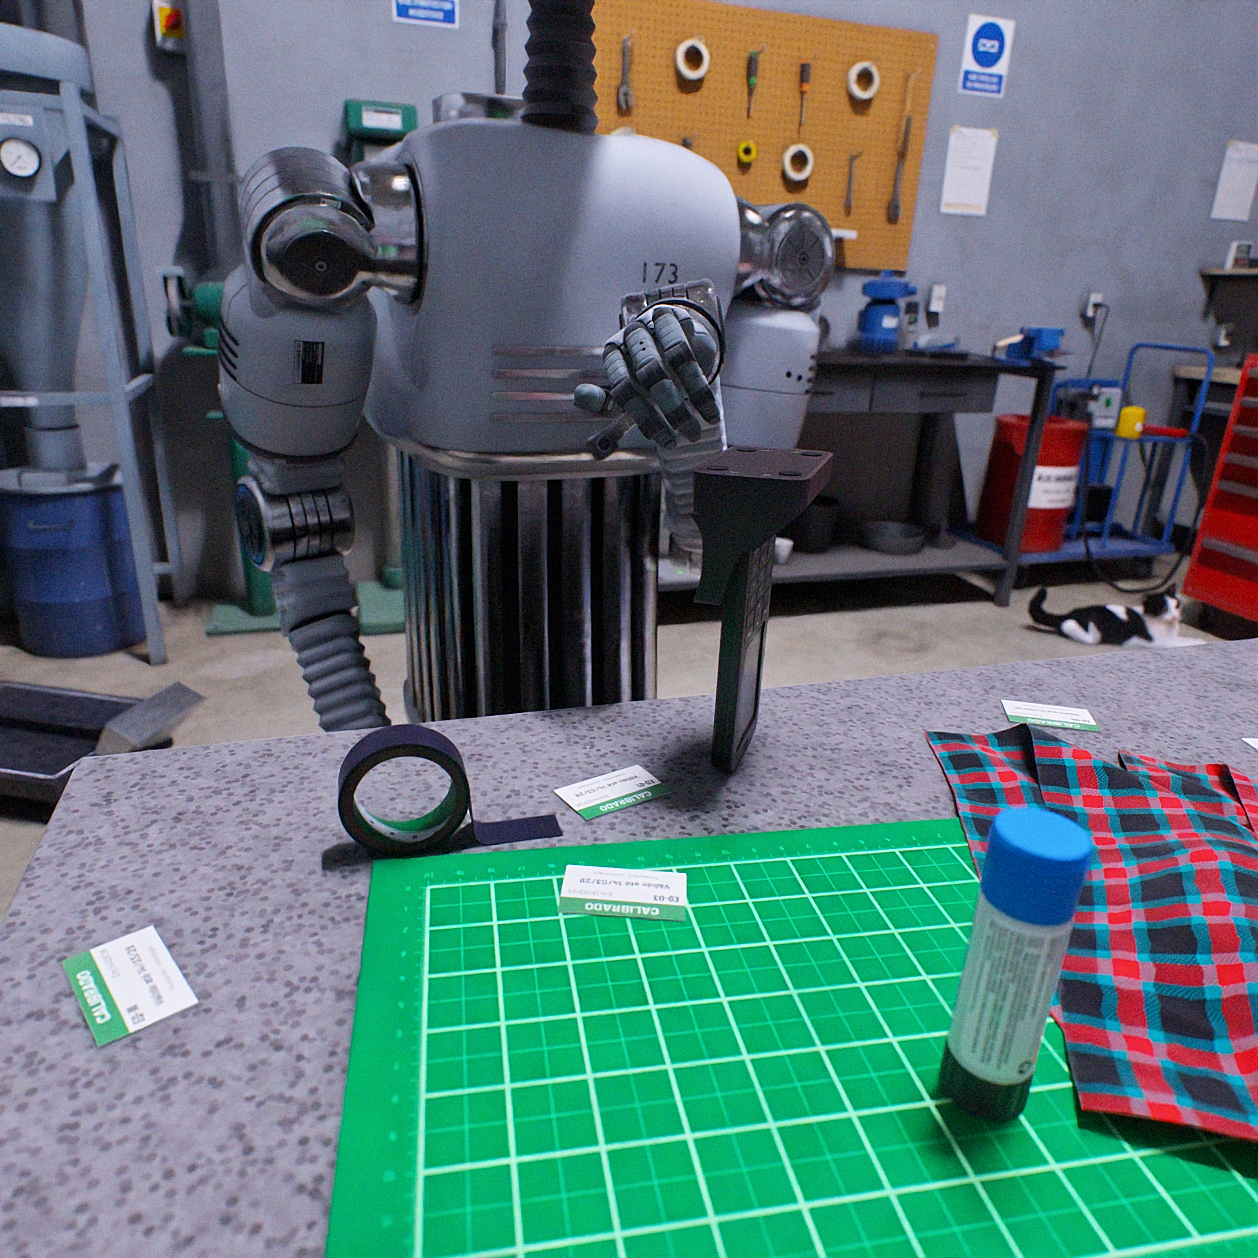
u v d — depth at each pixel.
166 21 2.555
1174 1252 0.238
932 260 3.633
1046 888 0.243
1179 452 4.375
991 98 3.472
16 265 2.339
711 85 3.130
